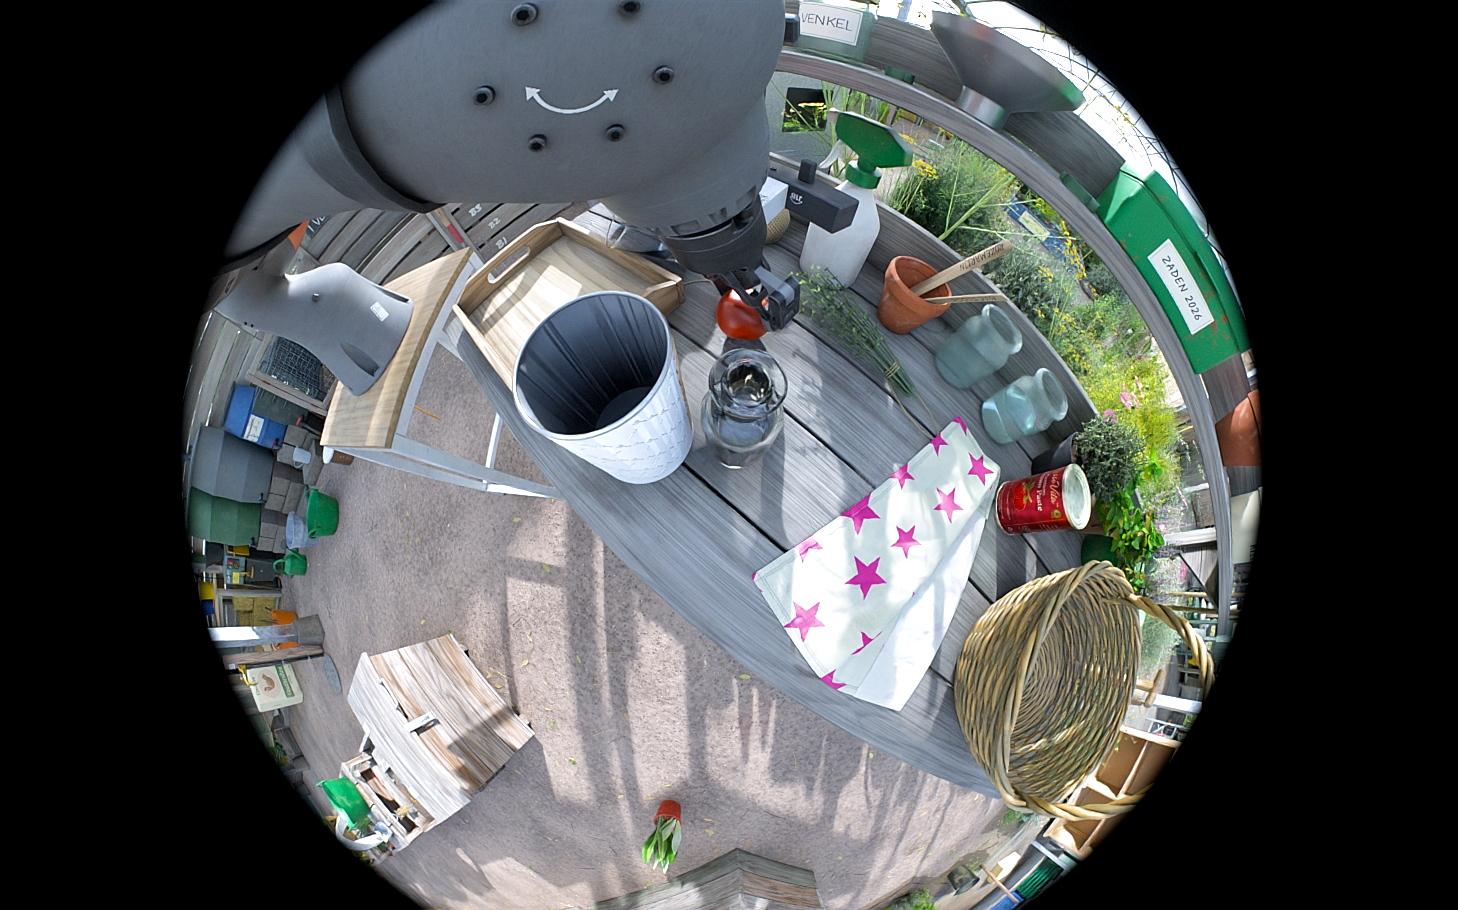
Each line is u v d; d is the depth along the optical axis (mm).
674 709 891
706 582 276
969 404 327
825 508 294
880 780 769
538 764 773
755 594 274
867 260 381
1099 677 152
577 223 408
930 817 647
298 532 748
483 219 1151
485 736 605
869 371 333
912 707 236
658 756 830
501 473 641
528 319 342
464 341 347
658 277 328
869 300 363
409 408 354
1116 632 146
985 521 289
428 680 602
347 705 632
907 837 614
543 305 347
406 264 922
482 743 568
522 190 53
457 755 447
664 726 870
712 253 169
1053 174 74
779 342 340
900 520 289
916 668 247
